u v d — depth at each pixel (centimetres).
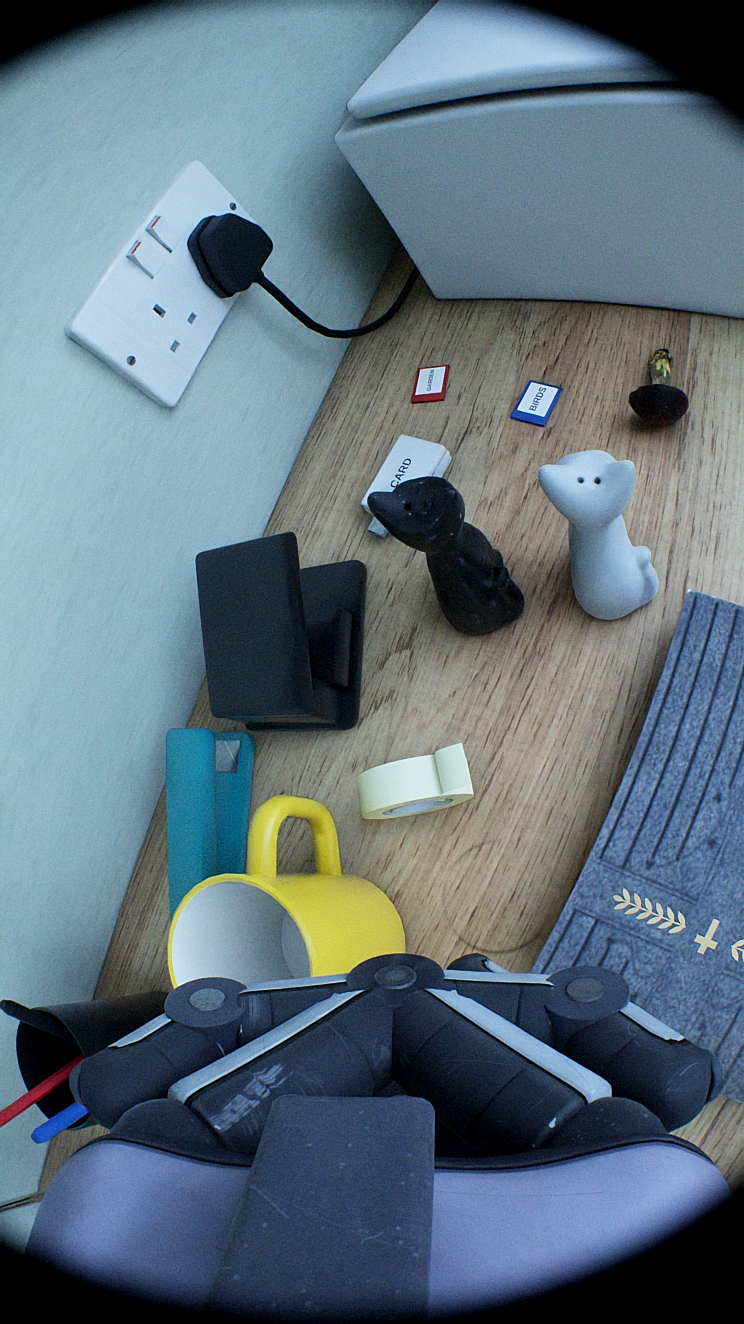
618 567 25.4
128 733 38.0
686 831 21.3
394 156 27.9
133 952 38.6
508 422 35.4
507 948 27.1
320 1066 7.7
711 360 29.2
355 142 27.6
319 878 28.2
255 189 32.8
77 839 36.3
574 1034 7.9
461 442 36.7
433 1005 8.8
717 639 22.6
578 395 33.4
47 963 35.8
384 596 36.5
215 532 39.8
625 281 30.8
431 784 26.6
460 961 15.9
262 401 39.7
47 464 28.7
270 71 29.1
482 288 37.7
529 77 19.3
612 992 8.4
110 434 31.3
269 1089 7.2
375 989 9.6
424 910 29.8
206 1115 6.5
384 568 37.0
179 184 27.6
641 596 27.5
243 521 41.5
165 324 30.7
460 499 23.6
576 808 27.6
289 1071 7.5
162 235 28.0
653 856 21.7
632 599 26.9
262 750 37.8
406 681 34.2
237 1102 6.8
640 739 23.4
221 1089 7.0
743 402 27.7
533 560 32.3
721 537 27.0
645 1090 6.2
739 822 20.1
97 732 36.0
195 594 39.8
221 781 37.8
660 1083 6.1
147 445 33.5
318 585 38.3
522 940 26.9
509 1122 6.2
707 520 27.6
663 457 29.7
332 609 34.8
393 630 35.5
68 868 36.1
